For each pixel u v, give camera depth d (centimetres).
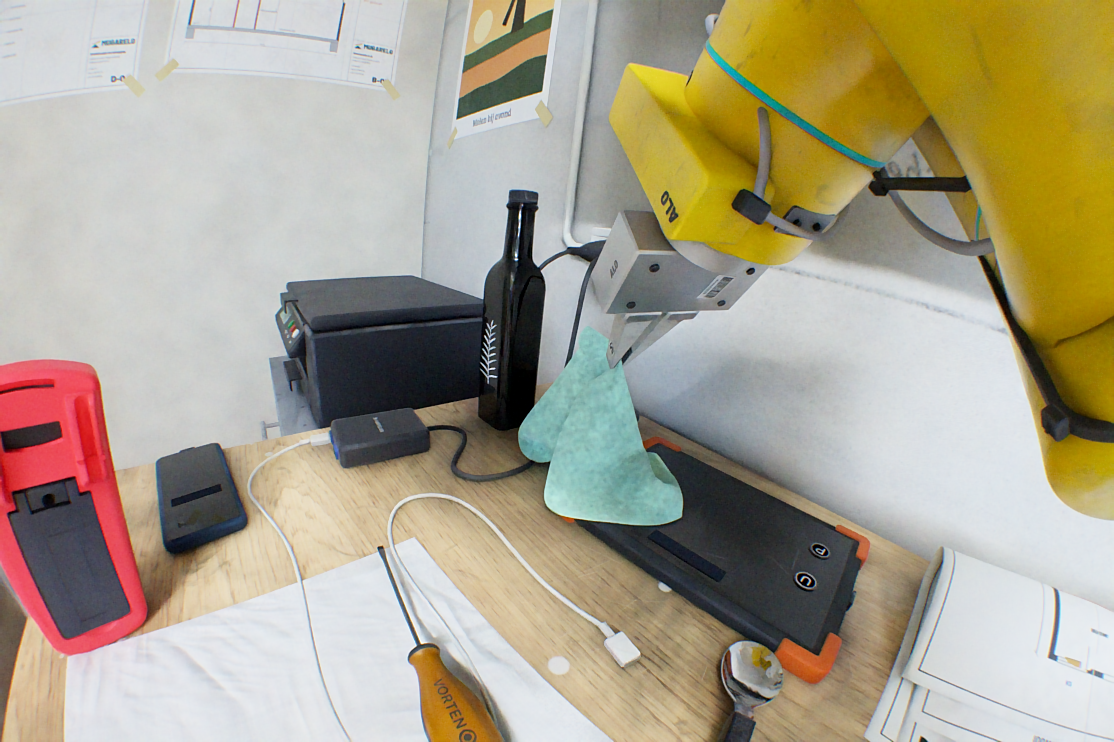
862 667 20.4
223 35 55.7
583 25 54.1
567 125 61.5
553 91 62.4
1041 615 15.0
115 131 48.7
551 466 36.4
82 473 12.3
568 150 62.4
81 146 44.2
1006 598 17.6
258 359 91.1
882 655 21.0
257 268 83.9
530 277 44.4
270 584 22.8
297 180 82.8
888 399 34.0
